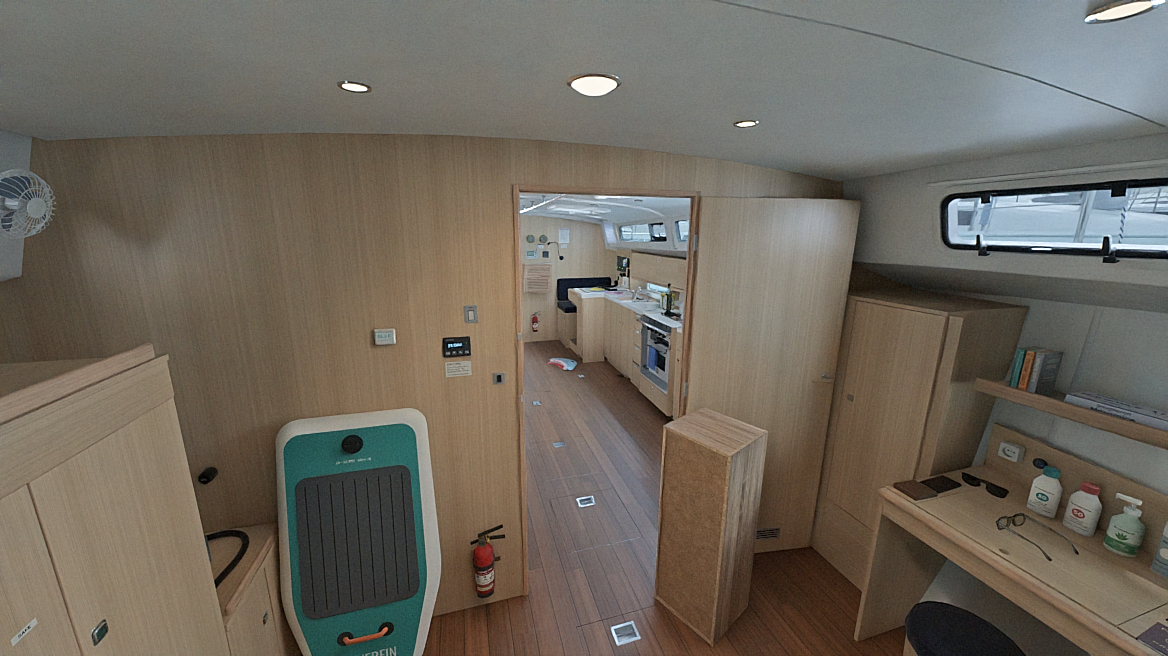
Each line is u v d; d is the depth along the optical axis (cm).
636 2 63.5
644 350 420.3
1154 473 133.2
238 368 144.6
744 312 191.4
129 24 65.2
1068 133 111.5
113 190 125.2
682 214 367.4
